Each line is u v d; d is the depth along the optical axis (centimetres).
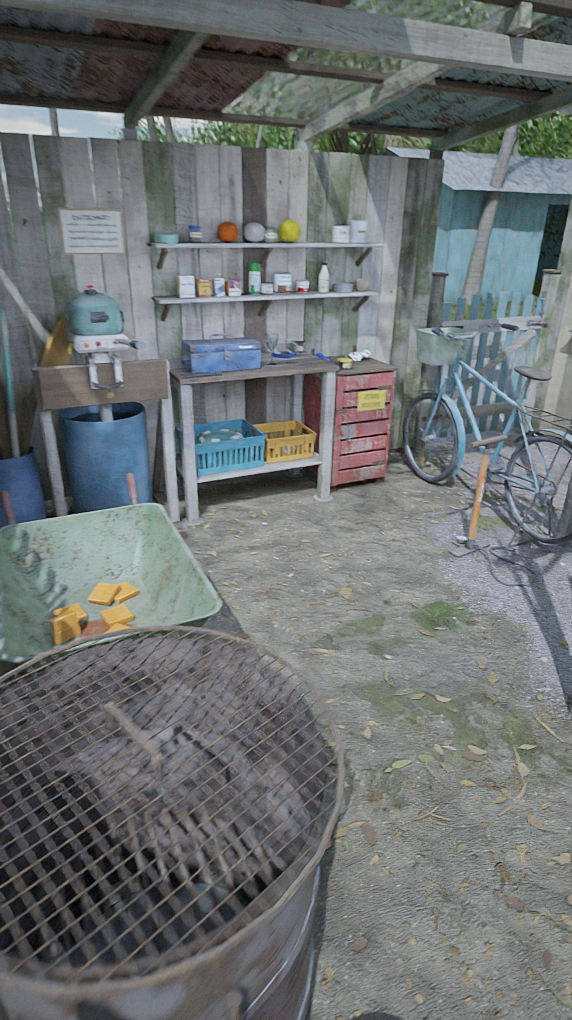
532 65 225.6
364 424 405.1
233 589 307.4
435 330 358.0
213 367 347.3
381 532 364.9
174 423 398.6
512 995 147.3
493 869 175.7
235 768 134.9
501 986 149.0
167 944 142.4
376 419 413.9
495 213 1265.7
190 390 338.1
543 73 229.7
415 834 185.7
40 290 334.8
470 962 153.7
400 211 402.4
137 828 145.8
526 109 328.8
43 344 346.6
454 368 389.3
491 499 411.6
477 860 178.4
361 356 409.5
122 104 316.0
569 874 174.9
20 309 334.6
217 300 356.1
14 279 327.5
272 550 344.2
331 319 414.1
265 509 392.8
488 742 218.7
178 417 398.0
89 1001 72.4
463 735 221.8
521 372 334.6
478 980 150.1
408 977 150.5
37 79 277.8
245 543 351.2
